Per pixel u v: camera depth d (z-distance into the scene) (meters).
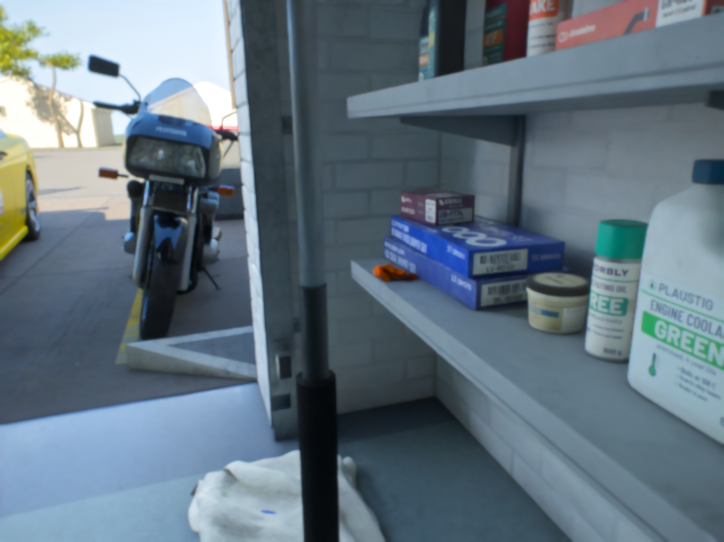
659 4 0.607
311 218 0.558
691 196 0.599
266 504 1.204
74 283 3.440
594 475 0.563
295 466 1.373
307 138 0.533
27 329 2.647
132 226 2.791
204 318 2.747
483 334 0.863
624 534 1.077
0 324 2.725
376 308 1.742
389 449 1.598
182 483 1.466
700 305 0.566
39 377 2.123
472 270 0.975
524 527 1.284
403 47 1.556
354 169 1.600
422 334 0.966
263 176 1.438
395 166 1.639
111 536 1.284
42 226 5.580
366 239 1.669
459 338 0.849
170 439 1.675
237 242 4.620
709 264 0.553
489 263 0.981
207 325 2.647
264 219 1.468
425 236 1.152
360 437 1.662
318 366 0.610
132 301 3.049
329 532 0.673
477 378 0.785
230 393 1.958
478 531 1.273
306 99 0.522
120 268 3.799
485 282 0.967
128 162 2.234
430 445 1.614
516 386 0.690
